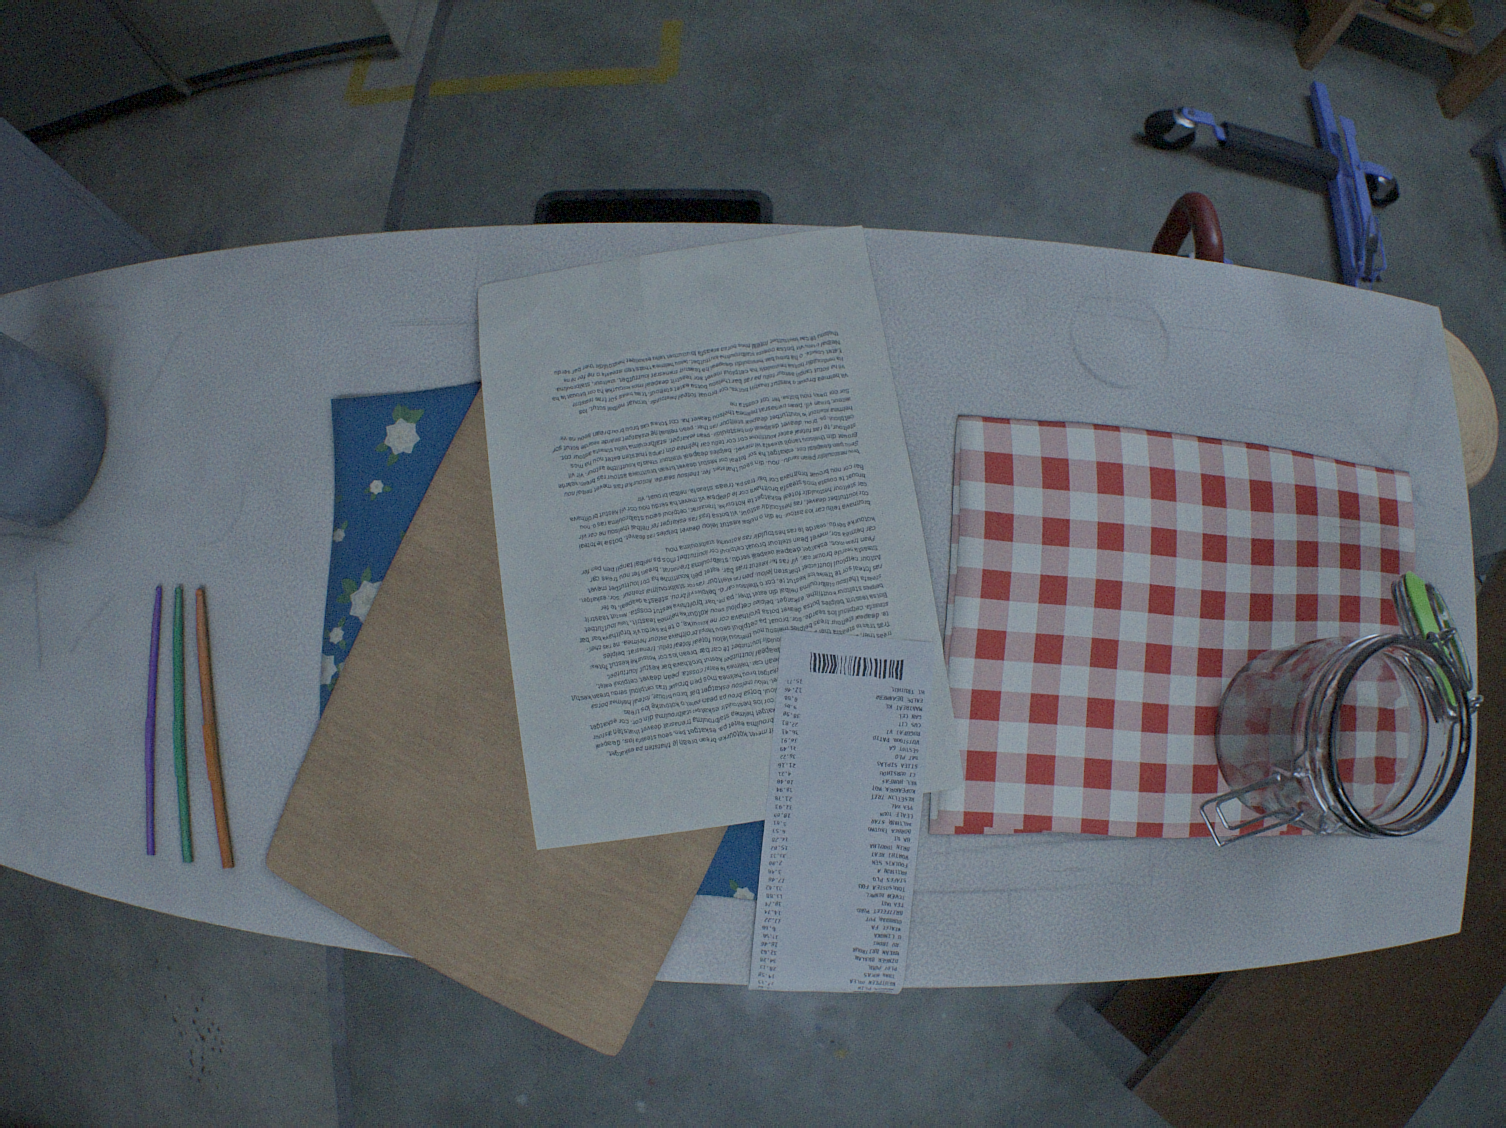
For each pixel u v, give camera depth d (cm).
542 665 45.0
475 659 45.1
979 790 44.5
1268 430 46.9
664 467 46.1
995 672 45.1
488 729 44.7
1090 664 45.2
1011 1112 169.2
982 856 44.4
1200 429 46.9
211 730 44.6
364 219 192.5
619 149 193.8
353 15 178.7
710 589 45.4
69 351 48.1
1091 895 44.1
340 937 44.0
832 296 47.8
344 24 181.5
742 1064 171.0
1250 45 198.7
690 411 46.5
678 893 43.7
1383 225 192.3
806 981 43.6
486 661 45.1
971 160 193.2
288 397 47.4
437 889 43.7
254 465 47.0
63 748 45.1
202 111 198.1
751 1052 171.3
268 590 46.1
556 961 43.4
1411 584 39.5
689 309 47.7
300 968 173.0
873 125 194.3
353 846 44.0
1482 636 135.8
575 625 45.3
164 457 47.1
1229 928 43.8
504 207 192.3
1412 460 46.7
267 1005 171.9
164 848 44.4
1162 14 199.4
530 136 194.5
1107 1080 169.7
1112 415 47.0
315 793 44.3
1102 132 194.3
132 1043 169.9
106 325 48.2
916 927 44.0
